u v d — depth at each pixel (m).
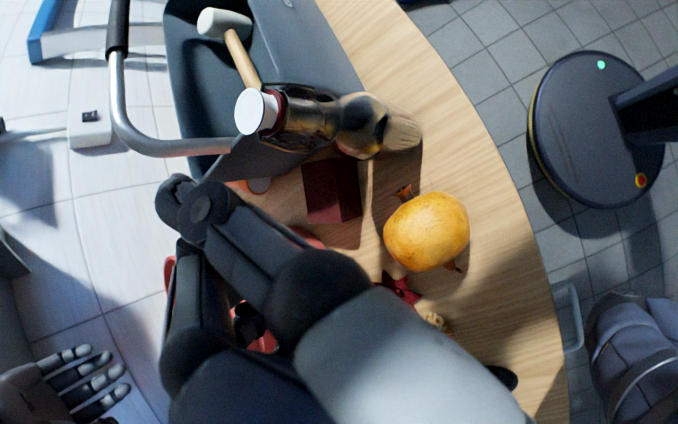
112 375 0.175
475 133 0.239
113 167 0.357
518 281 0.243
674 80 0.163
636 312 0.120
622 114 0.432
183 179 0.070
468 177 0.254
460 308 0.289
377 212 0.325
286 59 0.181
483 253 0.262
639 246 0.627
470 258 0.271
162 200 0.063
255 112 0.118
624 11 0.399
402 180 0.297
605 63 0.436
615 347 0.109
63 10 0.263
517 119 0.863
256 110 0.117
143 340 0.308
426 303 0.314
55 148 0.267
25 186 0.212
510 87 0.842
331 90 0.222
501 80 0.854
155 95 0.466
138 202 0.381
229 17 0.312
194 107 0.305
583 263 0.806
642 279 0.624
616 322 0.129
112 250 0.320
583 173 0.584
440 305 0.303
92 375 0.222
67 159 0.285
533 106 0.639
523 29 0.725
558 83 0.560
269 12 0.187
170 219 0.062
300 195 0.390
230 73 0.374
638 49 0.430
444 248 0.211
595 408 0.768
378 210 0.324
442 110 0.252
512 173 0.930
